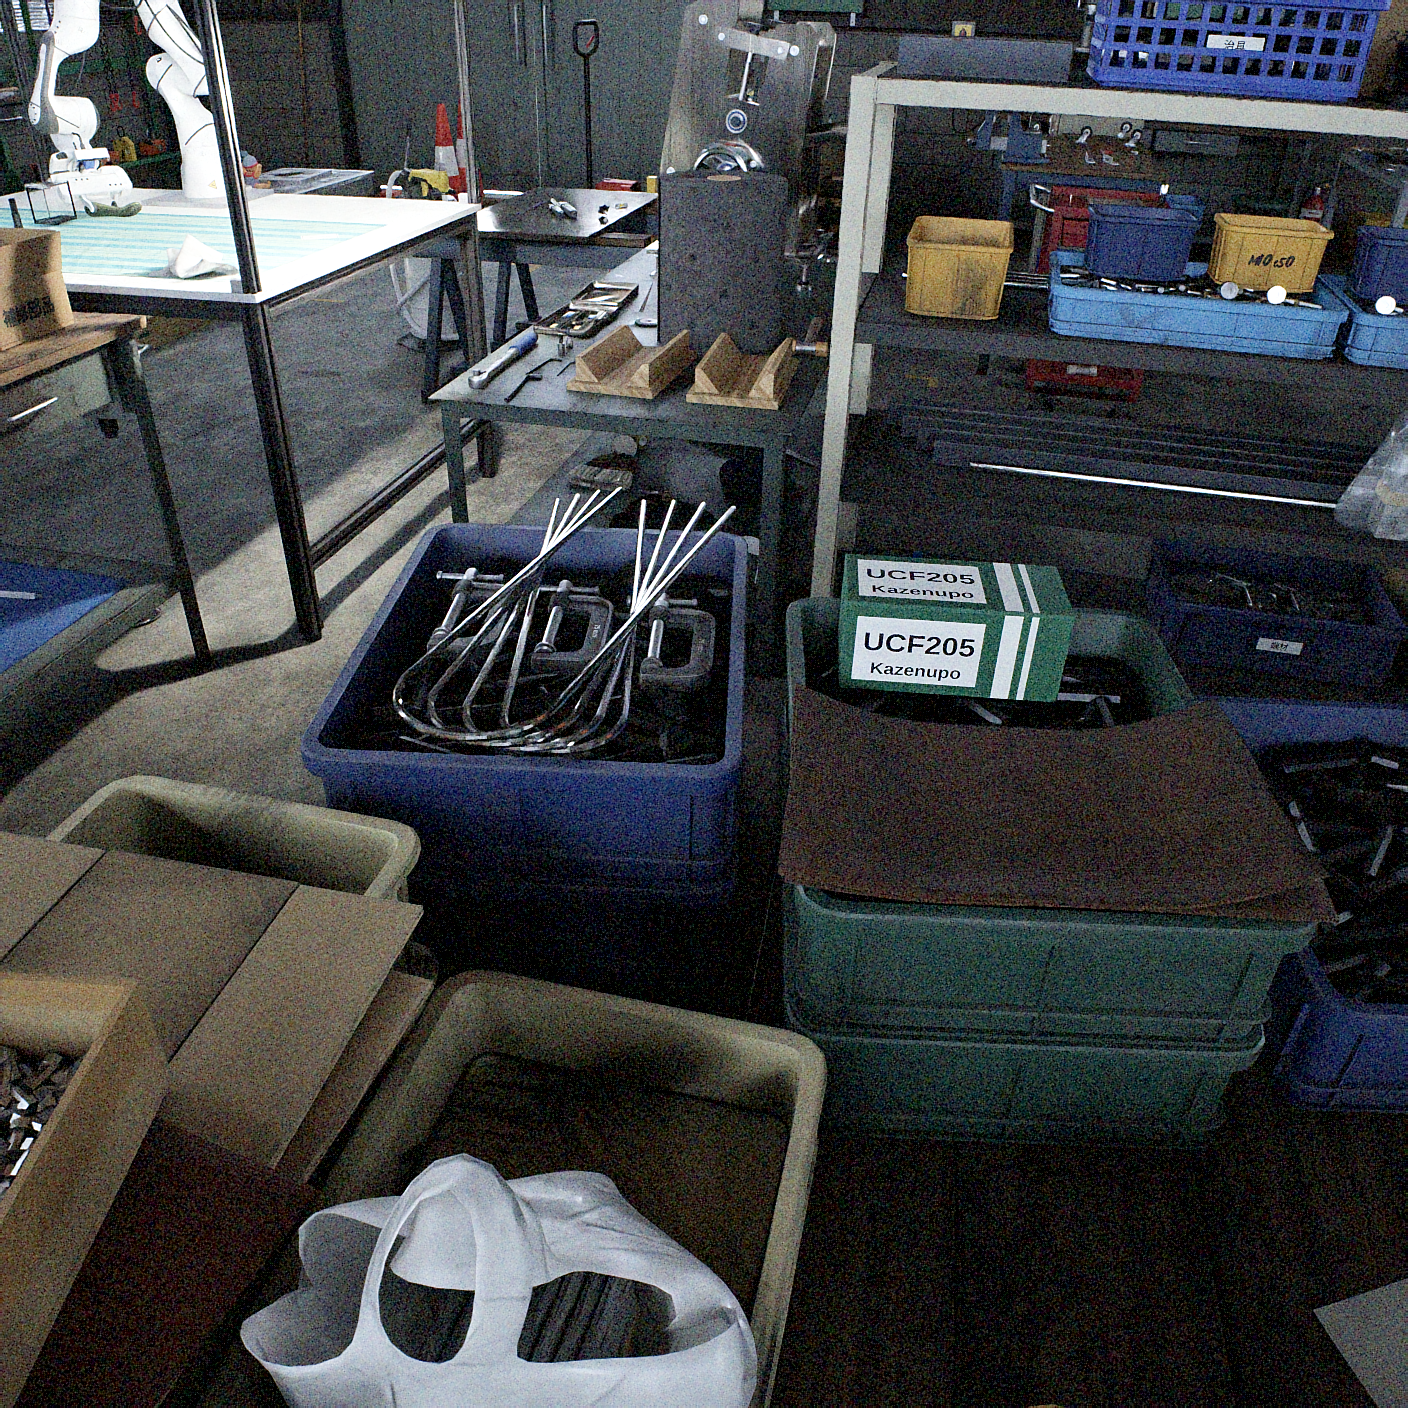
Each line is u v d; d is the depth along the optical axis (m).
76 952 0.749
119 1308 0.543
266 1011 0.711
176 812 0.952
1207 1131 0.922
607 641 1.122
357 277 2.752
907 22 7.300
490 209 4.453
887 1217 0.869
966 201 7.781
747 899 1.170
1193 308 2.068
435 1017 0.815
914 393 4.617
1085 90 1.923
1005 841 0.886
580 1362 0.502
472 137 3.209
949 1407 0.749
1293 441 2.549
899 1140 0.928
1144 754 0.970
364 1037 0.706
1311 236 2.104
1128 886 0.825
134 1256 0.566
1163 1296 0.815
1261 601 2.570
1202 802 0.899
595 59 8.048
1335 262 7.248
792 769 0.900
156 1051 0.637
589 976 1.059
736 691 1.018
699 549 1.195
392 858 0.874
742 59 3.532
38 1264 0.521
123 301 2.459
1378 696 2.429
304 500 3.588
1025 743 1.001
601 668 1.000
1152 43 1.910
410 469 3.242
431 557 1.276
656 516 2.977
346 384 4.603
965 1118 0.901
